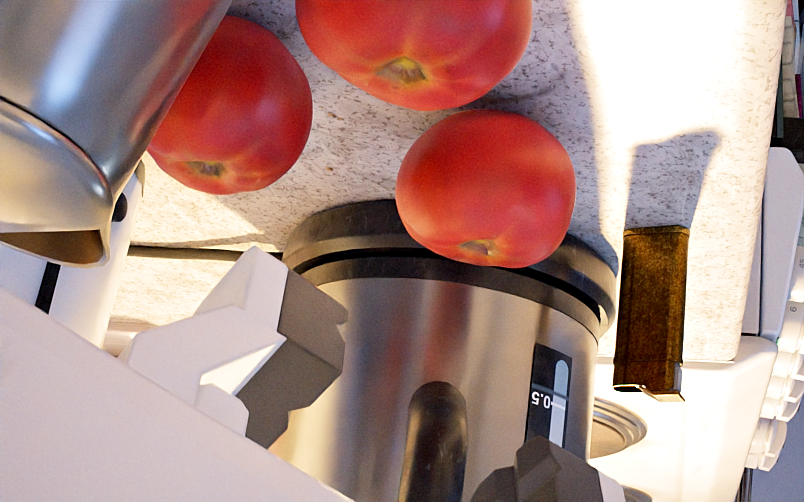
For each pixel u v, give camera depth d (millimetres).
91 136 240
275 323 131
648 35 365
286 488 96
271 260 141
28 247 309
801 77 1102
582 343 522
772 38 356
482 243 414
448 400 436
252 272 136
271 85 362
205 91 354
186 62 272
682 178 455
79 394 87
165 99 268
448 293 494
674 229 495
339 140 467
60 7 227
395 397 477
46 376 86
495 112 405
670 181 459
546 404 492
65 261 313
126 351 109
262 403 136
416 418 426
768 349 670
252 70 359
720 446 840
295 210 541
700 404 738
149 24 247
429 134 406
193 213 563
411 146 418
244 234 579
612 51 377
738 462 928
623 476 997
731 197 464
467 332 488
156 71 255
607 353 676
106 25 236
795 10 1819
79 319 448
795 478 1792
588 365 527
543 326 503
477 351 486
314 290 143
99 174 244
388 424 473
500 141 392
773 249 693
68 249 312
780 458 1794
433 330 488
